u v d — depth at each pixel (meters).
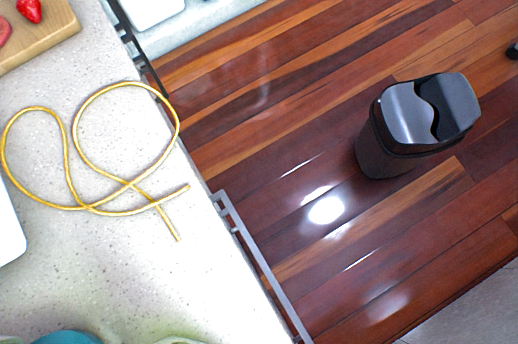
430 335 0.990
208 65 1.551
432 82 1.092
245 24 1.599
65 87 0.529
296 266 1.322
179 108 1.503
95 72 0.534
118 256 0.462
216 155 1.444
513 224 1.334
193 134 1.470
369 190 1.386
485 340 0.786
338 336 1.255
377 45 1.550
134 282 0.453
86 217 0.477
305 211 1.374
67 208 0.476
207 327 0.436
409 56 1.531
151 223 0.472
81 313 0.445
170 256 0.460
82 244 0.468
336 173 1.408
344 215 1.365
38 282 0.457
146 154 0.497
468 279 1.289
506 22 1.561
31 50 0.530
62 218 0.477
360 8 1.602
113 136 0.506
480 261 1.303
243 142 1.454
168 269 0.456
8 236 0.414
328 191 1.391
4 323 0.445
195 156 1.445
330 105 1.483
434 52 1.532
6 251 0.414
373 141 1.185
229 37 1.584
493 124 1.439
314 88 1.506
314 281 1.306
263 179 1.412
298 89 1.507
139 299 0.447
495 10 1.578
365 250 1.328
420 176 1.394
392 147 1.068
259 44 1.570
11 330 0.442
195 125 1.480
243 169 1.425
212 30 1.597
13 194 0.488
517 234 1.323
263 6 1.621
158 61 1.565
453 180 1.385
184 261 0.458
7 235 0.413
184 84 1.531
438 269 1.302
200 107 1.501
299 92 1.503
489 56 1.519
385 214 1.360
